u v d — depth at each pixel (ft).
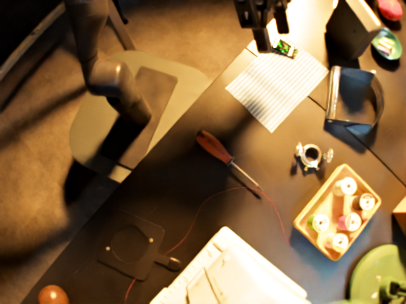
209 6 4.665
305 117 1.683
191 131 1.711
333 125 1.661
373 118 1.652
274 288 0.652
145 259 1.572
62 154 4.309
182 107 3.279
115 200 1.660
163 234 1.594
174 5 4.716
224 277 0.830
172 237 1.597
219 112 1.723
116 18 3.386
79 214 4.105
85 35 1.888
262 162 1.648
